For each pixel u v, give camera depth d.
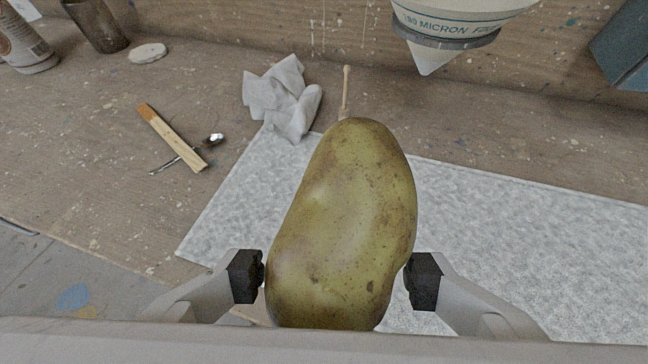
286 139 0.407
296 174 0.388
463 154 0.410
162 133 0.440
